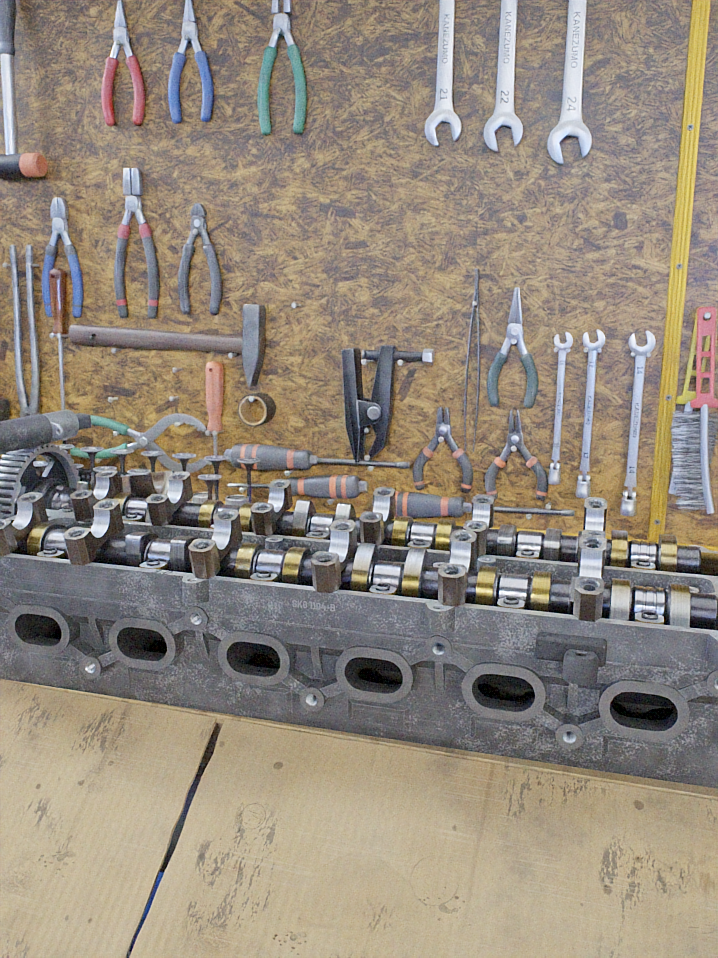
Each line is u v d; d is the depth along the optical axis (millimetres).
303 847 614
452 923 565
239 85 1243
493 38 1134
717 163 1085
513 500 1235
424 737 657
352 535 665
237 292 1300
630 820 594
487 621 606
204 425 1347
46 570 697
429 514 1243
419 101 1175
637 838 585
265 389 1315
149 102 1287
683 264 1114
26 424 847
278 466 1296
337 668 641
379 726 663
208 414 1350
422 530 774
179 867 618
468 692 617
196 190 1290
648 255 1127
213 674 691
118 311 1350
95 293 1369
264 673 667
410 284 1223
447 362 1228
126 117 1301
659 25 1076
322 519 799
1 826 668
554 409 1196
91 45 1297
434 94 1168
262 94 1222
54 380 1419
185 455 1239
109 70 1282
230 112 1254
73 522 831
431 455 1246
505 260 1180
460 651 617
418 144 1186
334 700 667
